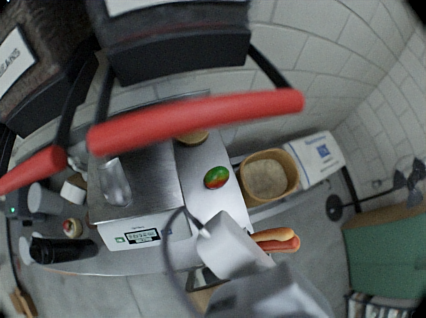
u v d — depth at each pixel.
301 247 1.145
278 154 0.904
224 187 0.500
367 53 0.405
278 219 1.261
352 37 0.335
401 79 0.402
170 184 0.386
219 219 0.180
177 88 0.527
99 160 0.405
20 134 0.104
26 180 0.069
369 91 0.798
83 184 0.475
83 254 0.311
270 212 1.097
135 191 0.374
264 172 1.009
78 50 0.111
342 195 1.348
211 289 0.485
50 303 0.585
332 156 0.921
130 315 0.817
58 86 0.096
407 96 0.402
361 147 1.120
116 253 0.392
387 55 0.361
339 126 1.378
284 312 0.062
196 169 0.521
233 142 1.090
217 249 0.153
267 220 1.258
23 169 0.065
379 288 0.417
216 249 0.153
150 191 0.377
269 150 0.859
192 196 0.485
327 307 0.063
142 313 0.848
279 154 0.899
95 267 0.359
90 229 0.414
